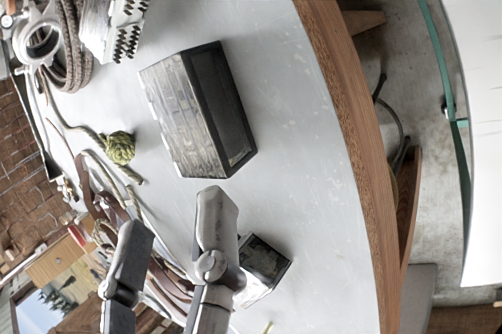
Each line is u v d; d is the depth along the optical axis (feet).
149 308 7.365
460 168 1.631
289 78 0.572
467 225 1.163
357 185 0.603
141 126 0.986
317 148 0.616
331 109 0.552
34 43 1.190
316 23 0.550
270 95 0.620
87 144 1.436
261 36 0.558
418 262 4.044
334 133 0.574
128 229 0.406
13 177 4.875
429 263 3.903
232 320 1.513
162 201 1.173
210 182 0.902
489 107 0.612
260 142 0.703
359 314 0.815
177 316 2.348
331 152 0.600
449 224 3.396
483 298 3.309
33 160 5.360
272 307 1.121
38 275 2.029
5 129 4.780
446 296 3.905
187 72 0.545
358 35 3.087
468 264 0.869
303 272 0.864
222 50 0.621
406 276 3.932
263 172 0.747
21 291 11.884
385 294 0.834
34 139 5.181
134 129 1.026
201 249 0.310
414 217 2.358
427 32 2.523
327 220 0.699
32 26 0.827
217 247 0.297
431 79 2.773
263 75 0.604
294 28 0.509
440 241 3.608
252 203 0.834
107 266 23.341
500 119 0.597
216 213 0.339
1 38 1.700
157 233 1.404
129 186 1.282
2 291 12.223
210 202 0.355
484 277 0.824
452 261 3.576
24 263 4.657
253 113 0.672
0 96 4.657
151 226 1.396
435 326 3.730
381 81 2.956
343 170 0.603
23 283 12.790
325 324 0.966
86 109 1.232
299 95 0.579
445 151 3.042
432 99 2.879
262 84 0.617
